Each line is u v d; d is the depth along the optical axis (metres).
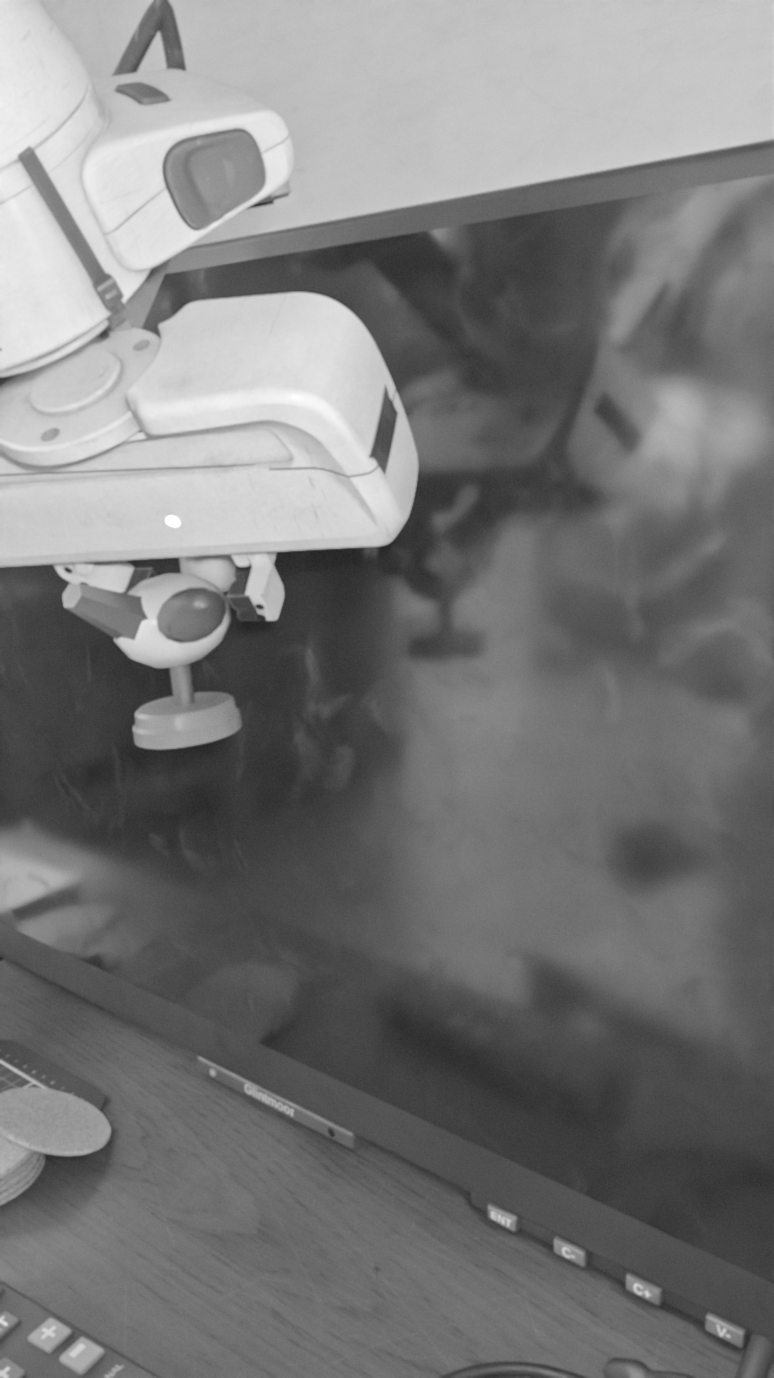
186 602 0.390
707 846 0.386
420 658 0.451
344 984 0.523
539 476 0.398
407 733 0.464
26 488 0.364
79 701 0.614
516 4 0.619
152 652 0.391
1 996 0.777
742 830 0.377
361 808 0.491
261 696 0.517
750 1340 0.418
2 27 0.250
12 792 0.681
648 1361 0.462
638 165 0.353
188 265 0.489
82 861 0.646
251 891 0.553
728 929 0.388
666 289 0.354
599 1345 0.470
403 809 0.475
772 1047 0.387
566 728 0.413
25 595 0.626
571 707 0.410
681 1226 0.428
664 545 0.373
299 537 0.361
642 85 0.584
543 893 0.437
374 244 0.423
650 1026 0.418
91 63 0.847
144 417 0.316
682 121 0.575
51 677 0.627
